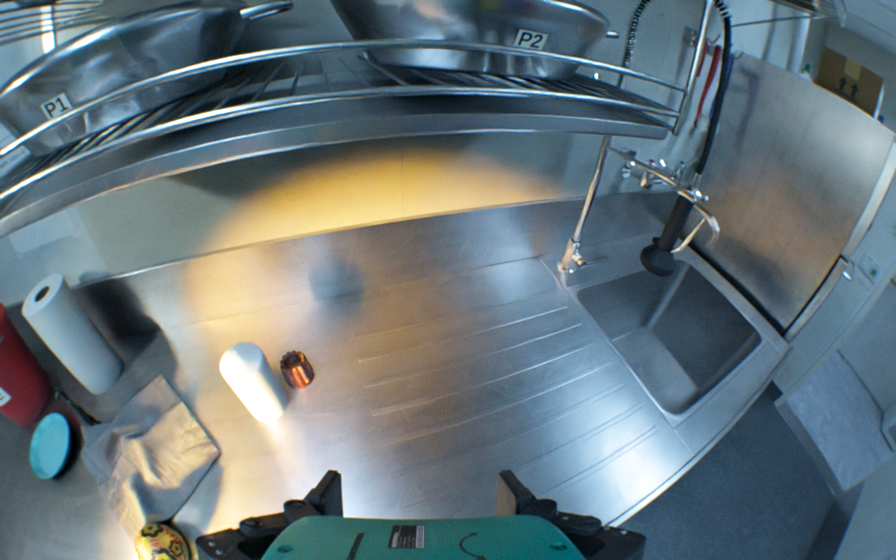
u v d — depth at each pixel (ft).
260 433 1.450
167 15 0.479
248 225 1.734
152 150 0.763
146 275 1.565
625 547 0.280
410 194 2.020
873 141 1.004
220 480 1.211
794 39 1.669
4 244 0.891
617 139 2.307
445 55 0.849
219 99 1.234
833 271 1.619
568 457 1.484
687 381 2.928
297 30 1.211
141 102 0.595
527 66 0.900
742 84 2.097
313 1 1.148
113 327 1.634
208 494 1.139
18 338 0.975
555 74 0.979
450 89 0.735
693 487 3.567
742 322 2.349
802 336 3.972
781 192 2.033
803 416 4.121
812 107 1.491
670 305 3.181
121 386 1.436
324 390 1.701
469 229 2.307
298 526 0.283
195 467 1.212
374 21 0.792
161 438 1.251
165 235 1.532
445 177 2.031
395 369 1.852
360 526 0.301
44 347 1.375
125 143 0.498
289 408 1.588
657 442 1.516
